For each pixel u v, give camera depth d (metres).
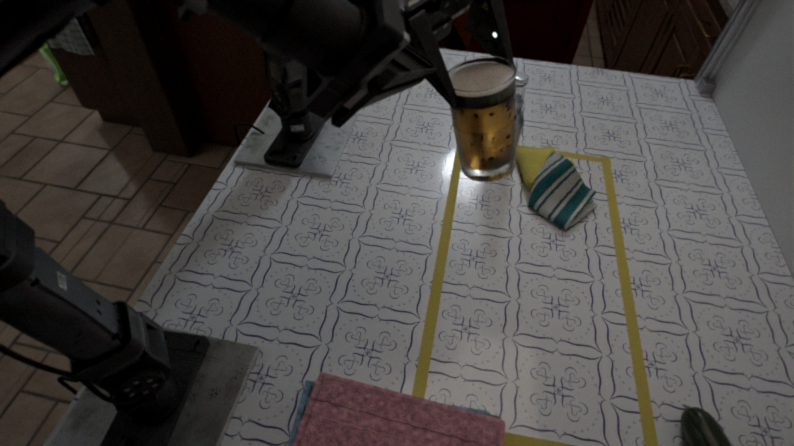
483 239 0.804
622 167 0.939
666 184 0.909
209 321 0.686
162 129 2.098
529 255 0.784
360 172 0.907
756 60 0.966
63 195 2.027
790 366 0.664
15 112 2.405
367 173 0.906
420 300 0.720
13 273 0.337
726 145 0.996
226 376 0.622
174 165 2.173
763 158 0.893
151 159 2.196
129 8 1.665
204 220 0.815
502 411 0.611
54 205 1.986
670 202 0.877
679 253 0.796
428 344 0.671
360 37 0.326
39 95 2.509
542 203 0.837
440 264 0.766
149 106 2.008
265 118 0.997
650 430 0.600
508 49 0.489
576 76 1.162
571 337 0.685
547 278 0.754
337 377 0.620
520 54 1.787
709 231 0.831
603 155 0.962
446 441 0.570
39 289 0.368
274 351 0.657
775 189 0.845
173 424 0.572
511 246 0.796
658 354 0.671
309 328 0.683
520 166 0.910
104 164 2.164
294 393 0.619
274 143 0.927
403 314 0.703
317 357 0.653
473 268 0.763
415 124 1.013
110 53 1.835
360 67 0.332
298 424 0.589
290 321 0.689
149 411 0.550
